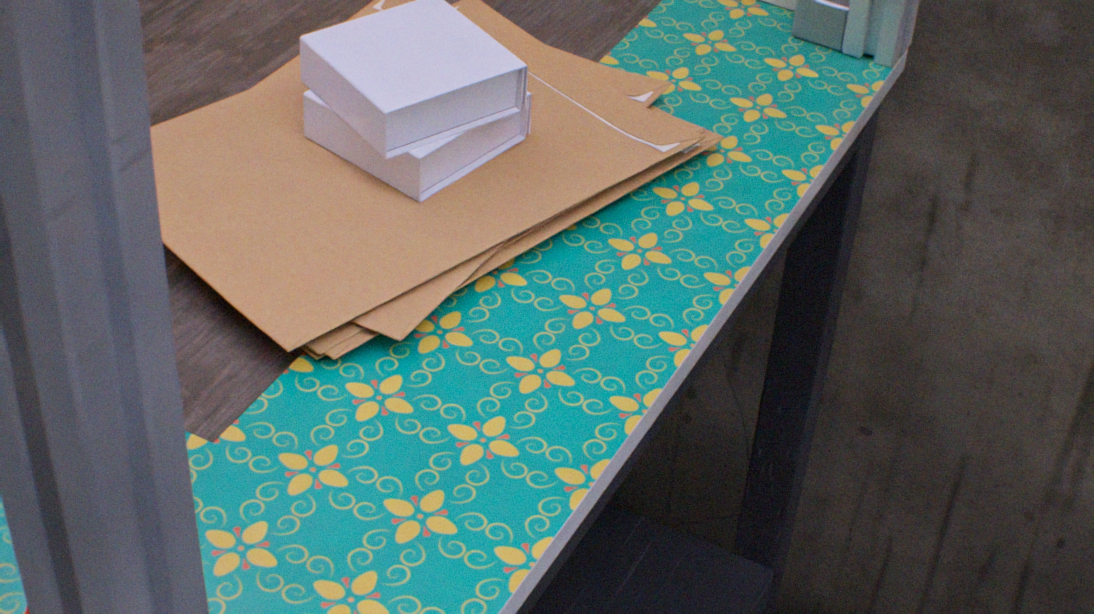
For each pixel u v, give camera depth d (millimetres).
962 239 1399
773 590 1554
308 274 941
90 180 400
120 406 446
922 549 1617
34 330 403
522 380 908
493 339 933
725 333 1039
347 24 1026
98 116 385
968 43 1294
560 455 865
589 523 906
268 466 846
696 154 1068
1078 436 1454
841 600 1709
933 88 1331
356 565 798
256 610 772
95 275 400
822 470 1621
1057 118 1293
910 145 1372
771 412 1411
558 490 845
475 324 942
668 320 954
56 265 385
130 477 462
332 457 854
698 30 1214
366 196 1001
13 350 419
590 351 930
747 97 1146
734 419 1637
